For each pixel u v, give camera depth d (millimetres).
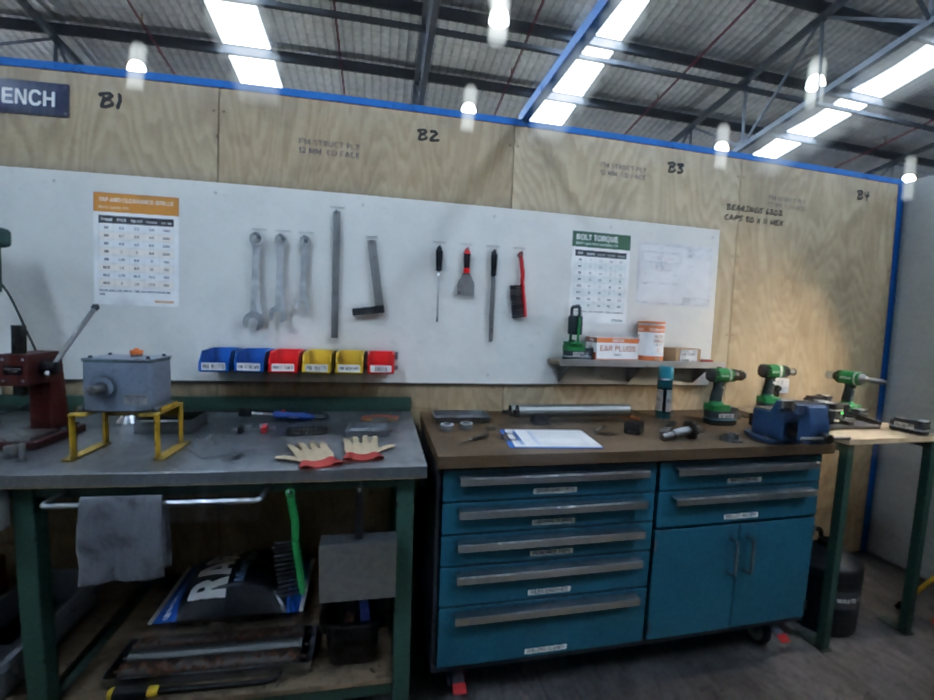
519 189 1961
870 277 2421
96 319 1639
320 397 1822
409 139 1845
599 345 1940
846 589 1819
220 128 1693
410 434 1529
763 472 1593
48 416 1290
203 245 1697
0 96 1527
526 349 2007
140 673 1197
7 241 1449
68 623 1369
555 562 1443
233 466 1141
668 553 1534
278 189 1737
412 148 1851
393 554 1182
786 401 1542
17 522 1049
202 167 1691
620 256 2067
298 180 1768
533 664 1661
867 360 2463
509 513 1355
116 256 1636
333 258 1776
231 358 1630
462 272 1918
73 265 1608
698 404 2245
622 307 2090
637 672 1635
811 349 2371
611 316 2082
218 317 1729
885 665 1680
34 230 1572
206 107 1676
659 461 1510
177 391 1735
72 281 1612
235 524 1821
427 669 1616
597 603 1451
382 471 1188
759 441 1609
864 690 1558
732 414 1853
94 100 1595
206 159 1691
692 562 1558
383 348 1873
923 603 2082
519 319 1989
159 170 1660
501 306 1966
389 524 1883
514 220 1948
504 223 1939
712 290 2187
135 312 1665
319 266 1793
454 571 1372
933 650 1761
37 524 1067
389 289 1859
